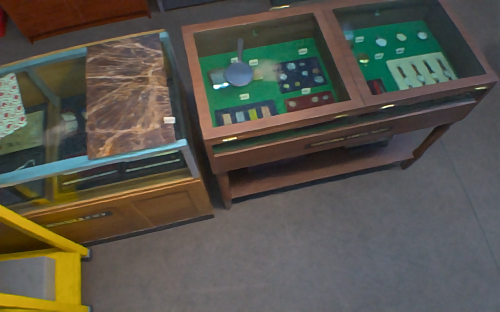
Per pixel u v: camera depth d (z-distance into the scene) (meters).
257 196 2.053
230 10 2.732
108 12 2.521
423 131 2.257
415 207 2.030
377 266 1.882
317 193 2.064
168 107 1.219
